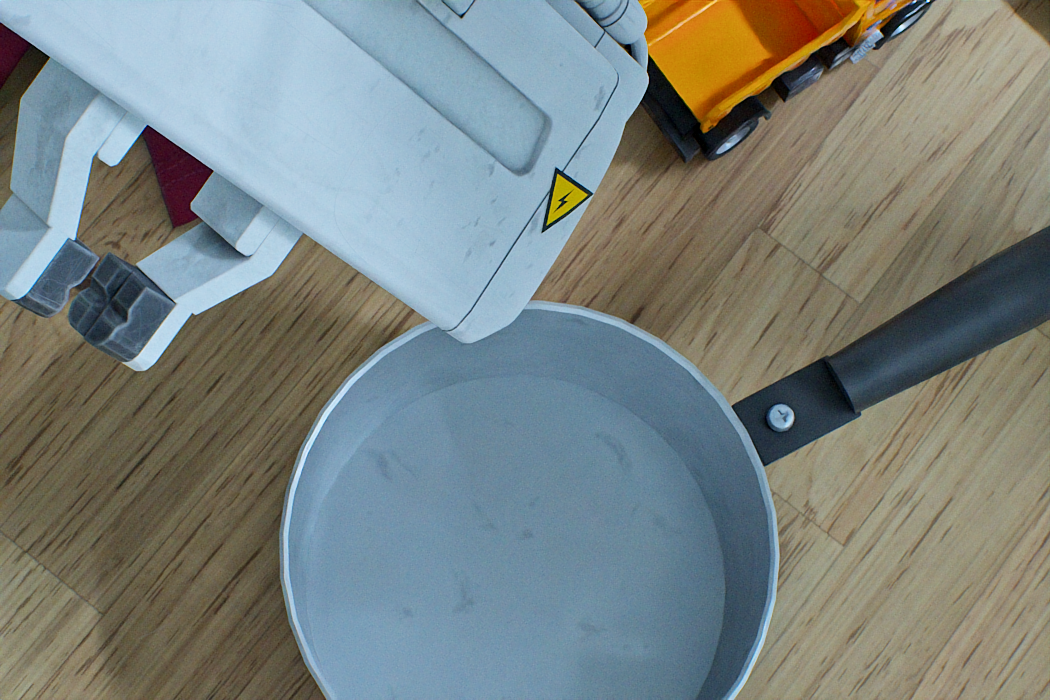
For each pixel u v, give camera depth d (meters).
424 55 0.474
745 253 0.705
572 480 0.678
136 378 0.683
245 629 0.665
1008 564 0.684
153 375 0.684
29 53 0.708
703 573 0.673
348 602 0.664
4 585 0.665
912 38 0.727
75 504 0.672
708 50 0.689
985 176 0.717
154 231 0.695
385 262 0.492
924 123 0.720
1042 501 0.690
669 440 0.680
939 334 0.617
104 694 0.658
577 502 0.676
